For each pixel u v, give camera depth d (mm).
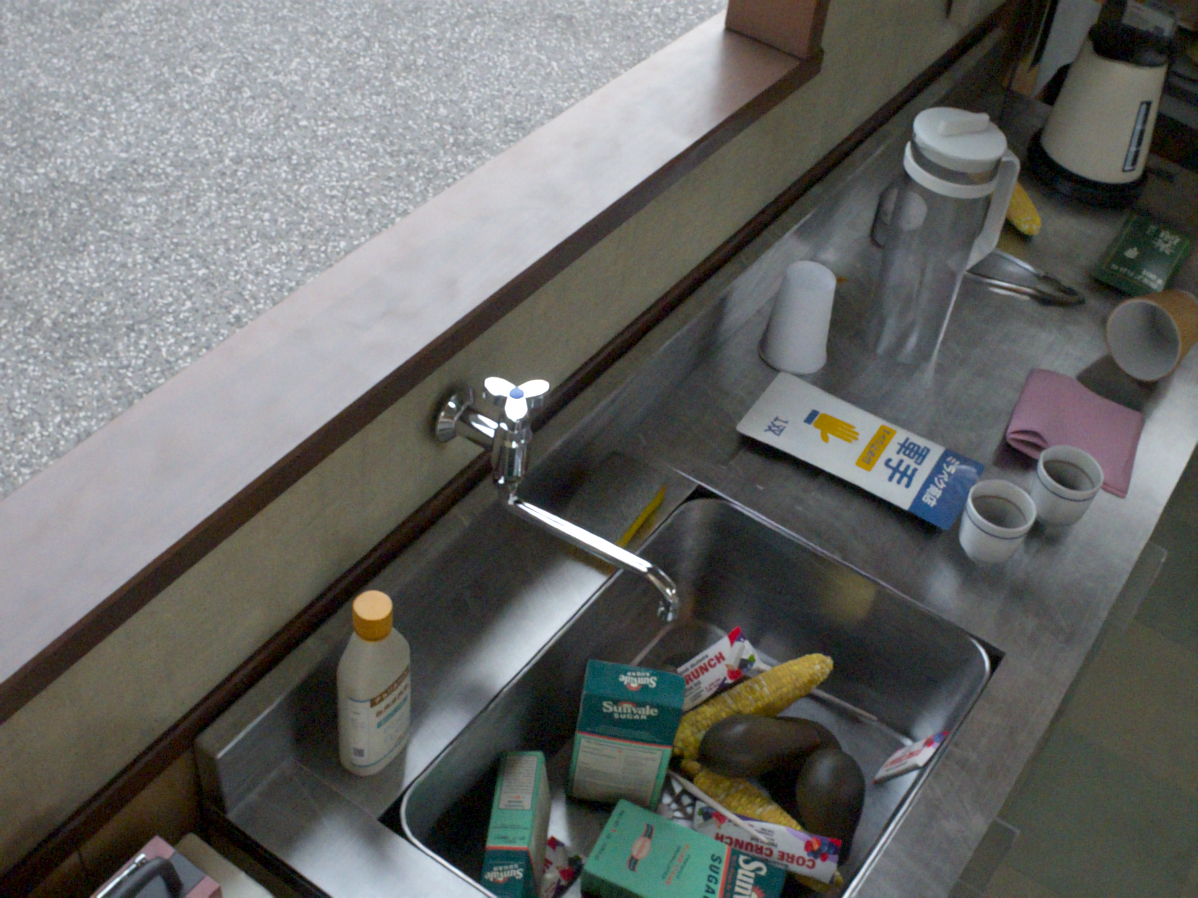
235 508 1041
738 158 1568
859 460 1541
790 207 1742
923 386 1671
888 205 1827
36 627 935
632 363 1508
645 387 1539
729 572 1555
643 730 1337
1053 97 2847
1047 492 1487
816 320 1619
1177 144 3306
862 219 1901
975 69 2078
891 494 1518
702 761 1406
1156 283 1846
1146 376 1715
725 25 1610
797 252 1760
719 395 1623
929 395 1661
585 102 1464
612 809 1427
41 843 1031
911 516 1519
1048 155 2019
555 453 1417
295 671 1191
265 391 1118
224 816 1186
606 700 1313
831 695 1555
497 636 1354
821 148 1784
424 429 1255
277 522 1120
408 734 1256
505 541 1415
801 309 1609
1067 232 1939
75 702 993
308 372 1138
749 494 1518
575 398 1462
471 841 1385
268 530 1114
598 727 1343
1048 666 1391
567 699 1448
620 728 1340
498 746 1348
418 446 1260
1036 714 1347
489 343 1282
